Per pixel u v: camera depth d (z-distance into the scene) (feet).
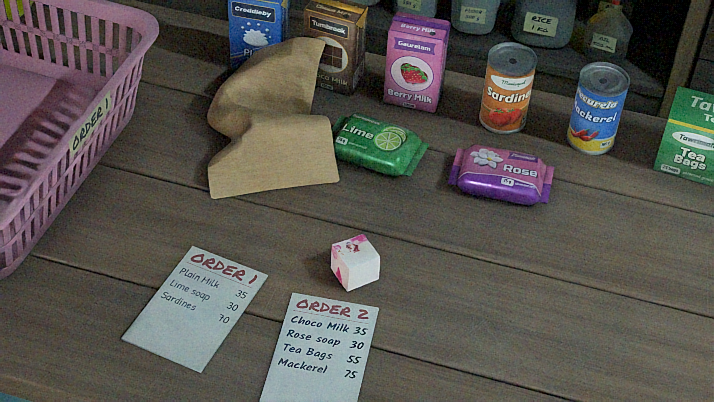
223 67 4.585
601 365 3.662
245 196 4.107
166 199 4.082
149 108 4.404
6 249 3.669
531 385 3.599
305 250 3.944
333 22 4.282
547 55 8.400
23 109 4.353
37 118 4.322
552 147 4.343
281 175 4.118
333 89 4.500
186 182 4.143
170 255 3.905
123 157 4.217
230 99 4.299
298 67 4.319
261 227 4.008
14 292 3.770
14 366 3.572
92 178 4.138
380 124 4.249
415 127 4.389
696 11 7.680
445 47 4.309
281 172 4.117
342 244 3.822
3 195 4.046
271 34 4.415
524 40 8.415
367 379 3.590
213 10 8.920
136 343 3.640
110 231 3.968
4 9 4.398
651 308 3.829
